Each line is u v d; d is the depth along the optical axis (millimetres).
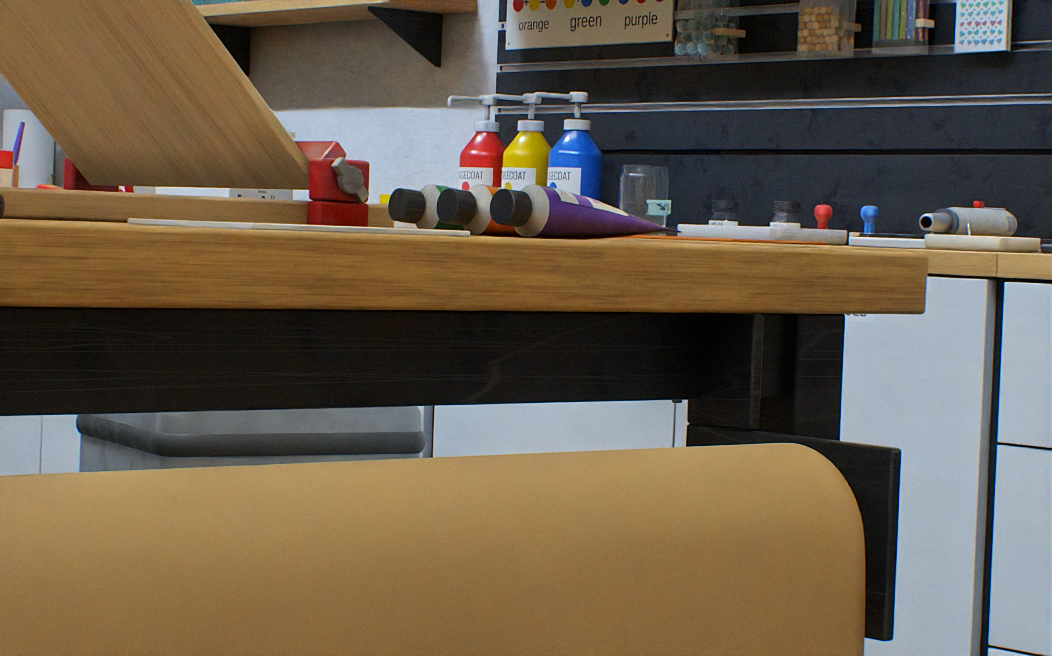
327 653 974
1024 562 2634
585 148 3888
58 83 1596
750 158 3784
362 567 987
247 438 3089
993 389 2692
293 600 963
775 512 1153
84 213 1384
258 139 1498
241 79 1459
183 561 934
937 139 3499
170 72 1496
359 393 1169
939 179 3495
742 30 3770
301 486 995
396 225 3815
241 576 949
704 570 1114
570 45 4101
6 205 1348
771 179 3749
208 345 1111
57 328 1059
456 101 4357
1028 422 2631
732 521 1132
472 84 4323
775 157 3743
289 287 1093
